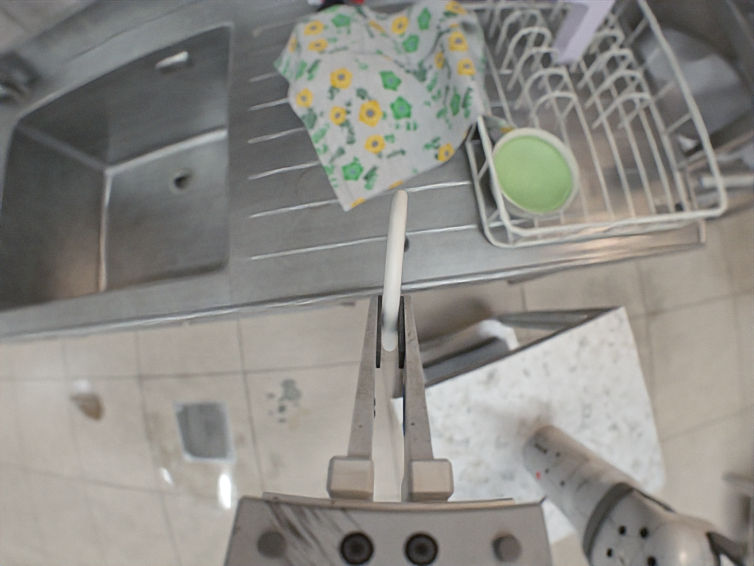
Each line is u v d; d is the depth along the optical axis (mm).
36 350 1479
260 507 70
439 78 413
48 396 1442
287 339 1348
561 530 453
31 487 1403
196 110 748
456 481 482
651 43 613
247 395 1339
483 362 538
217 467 1318
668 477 1123
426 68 429
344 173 446
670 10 595
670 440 1143
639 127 419
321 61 407
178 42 523
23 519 1389
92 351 1436
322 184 452
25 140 593
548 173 383
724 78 578
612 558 211
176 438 1348
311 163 456
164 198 864
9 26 431
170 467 1337
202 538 1288
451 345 1143
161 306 458
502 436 483
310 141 461
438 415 496
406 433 109
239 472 1308
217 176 853
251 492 1294
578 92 434
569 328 515
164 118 744
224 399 1346
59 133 664
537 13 351
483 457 482
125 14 496
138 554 1304
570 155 363
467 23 390
